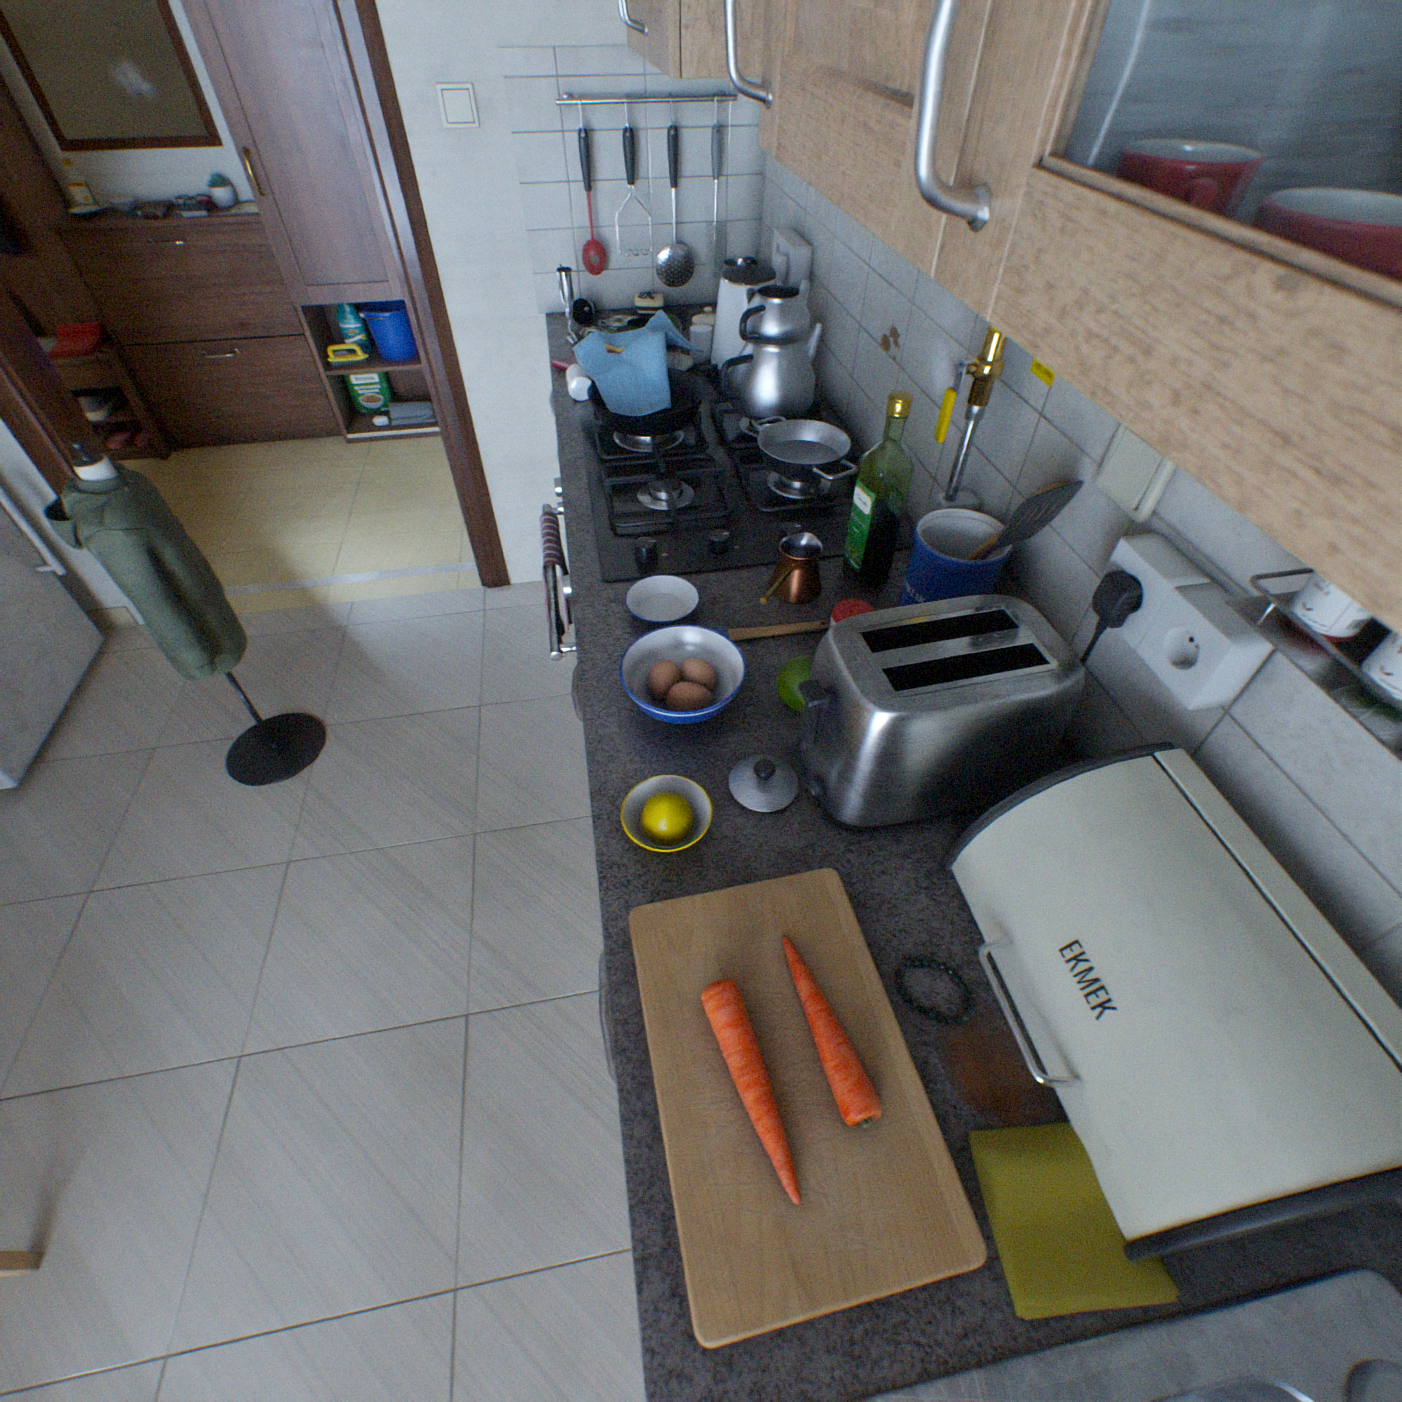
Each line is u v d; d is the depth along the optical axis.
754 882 0.732
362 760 2.006
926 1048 0.641
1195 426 0.266
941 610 0.776
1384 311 0.201
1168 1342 0.502
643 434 1.349
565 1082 1.432
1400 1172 0.439
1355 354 0.209
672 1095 0.595
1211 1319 0.511
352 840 1.824
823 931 0.695
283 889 1.728
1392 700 0.440
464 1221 1.275
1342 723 0.556
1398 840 0.526
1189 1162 0.498
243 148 2.499
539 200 1.779
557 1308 1.193
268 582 2.577
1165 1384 0.488
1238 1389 0.517
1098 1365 0.494
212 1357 1.150
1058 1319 0.514
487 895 1.717
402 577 2.598
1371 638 0.514
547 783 1.950
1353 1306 0.517
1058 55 0.311
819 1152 0.567
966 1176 0.574
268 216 2.647
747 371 1.359
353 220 2.709
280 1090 1.422
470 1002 1.542
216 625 1.650
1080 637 0.846
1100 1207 0.553
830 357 1.524
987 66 0.359
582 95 1.653
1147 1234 0.515
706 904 0.715
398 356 3.141
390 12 1.508
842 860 0.775
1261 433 0.241
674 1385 0.490
